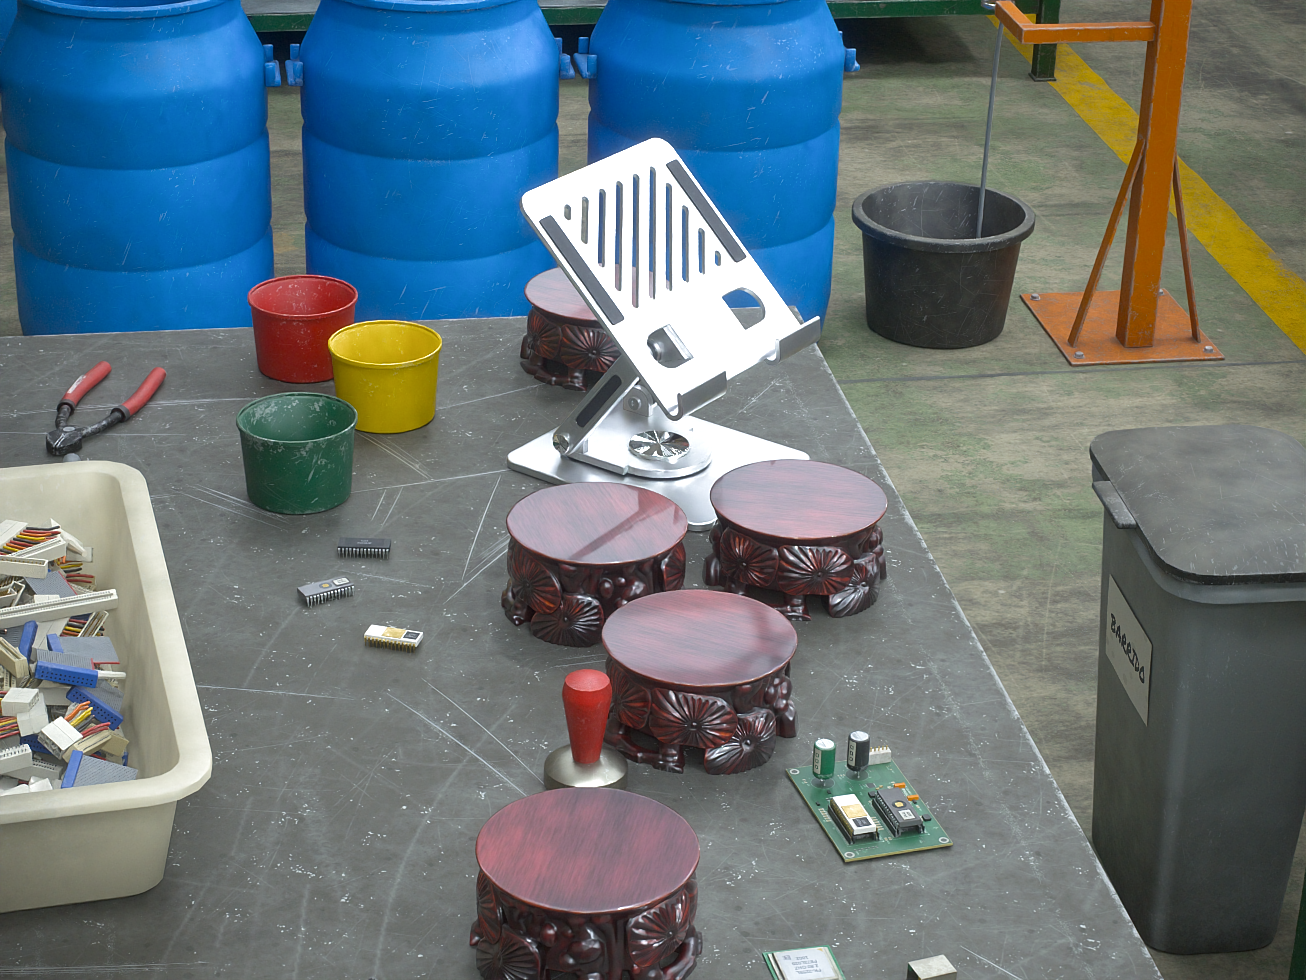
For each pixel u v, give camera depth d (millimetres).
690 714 1626
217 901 1510
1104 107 5634
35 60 4006
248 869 1539
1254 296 4716
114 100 3972
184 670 1567
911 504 3960
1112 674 3029
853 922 1507
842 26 6112
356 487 1977
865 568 1820
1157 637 2841
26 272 4174
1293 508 2827
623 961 1433
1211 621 2770
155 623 1616
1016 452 4127
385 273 4175
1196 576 2727
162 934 1481
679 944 1450
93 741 1541
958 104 5630
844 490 1855
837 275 4759
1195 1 6362
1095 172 5274
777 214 4227
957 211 4616
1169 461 2921
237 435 2051
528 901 1413
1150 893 2961
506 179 4147
